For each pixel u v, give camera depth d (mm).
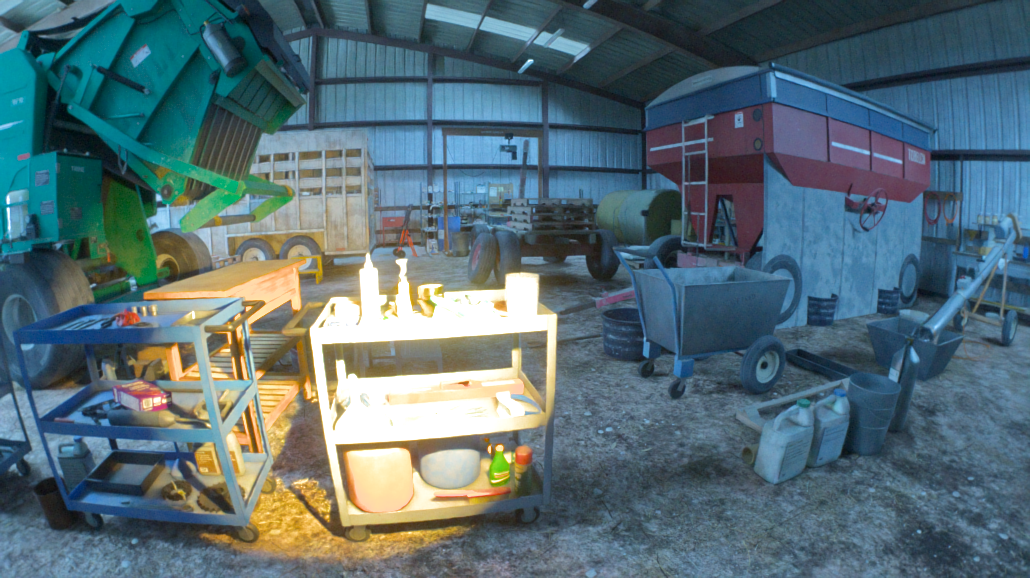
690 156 5021
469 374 1878
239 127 3909
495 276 7023
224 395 1554
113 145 2849
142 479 1435
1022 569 737
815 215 4091
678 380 2703
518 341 1905
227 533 1401
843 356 3223
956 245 4701
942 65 4629
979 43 3842
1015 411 1745
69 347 2406
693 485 1791
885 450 1769
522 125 13975
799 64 7871
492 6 9934
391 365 3407
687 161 5113
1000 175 4020
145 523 1334
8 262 2031
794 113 3685
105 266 4136
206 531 1384
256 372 1964
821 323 4156
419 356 2874
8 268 2095
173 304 1541
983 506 1127
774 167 3866
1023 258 3393
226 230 7006
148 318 1422
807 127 3751
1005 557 828
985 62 3748
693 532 1482
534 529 1583
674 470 1928
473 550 1464
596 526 1582
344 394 1721
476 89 13450
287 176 8943
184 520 1253
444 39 12651
